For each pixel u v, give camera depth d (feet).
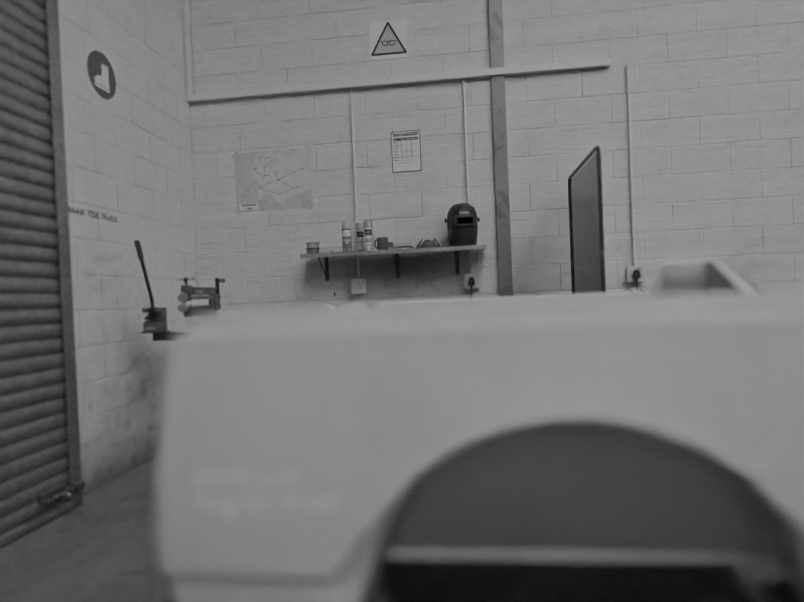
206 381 3.485
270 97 14.447
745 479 3.146
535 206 13.730
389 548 3.755
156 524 3.477
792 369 3.090
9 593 6.682
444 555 3.719
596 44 13.496
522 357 3.273
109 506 9.483
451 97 13.917
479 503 3.680
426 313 3.449
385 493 3.295
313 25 14.279
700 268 7.596
